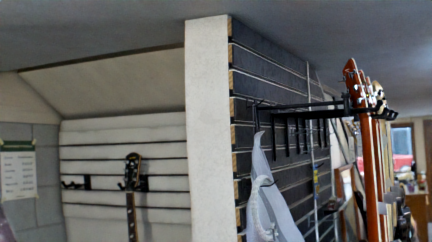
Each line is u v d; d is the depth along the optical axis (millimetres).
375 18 1324
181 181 1804
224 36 1171
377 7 1210
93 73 1696
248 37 1277
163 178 1822
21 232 1643
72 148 1937
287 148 1561
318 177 2026
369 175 1231
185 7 1082
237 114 1155
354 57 1948
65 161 1939
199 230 1134
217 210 1130
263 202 1183
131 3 1003
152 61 1619
